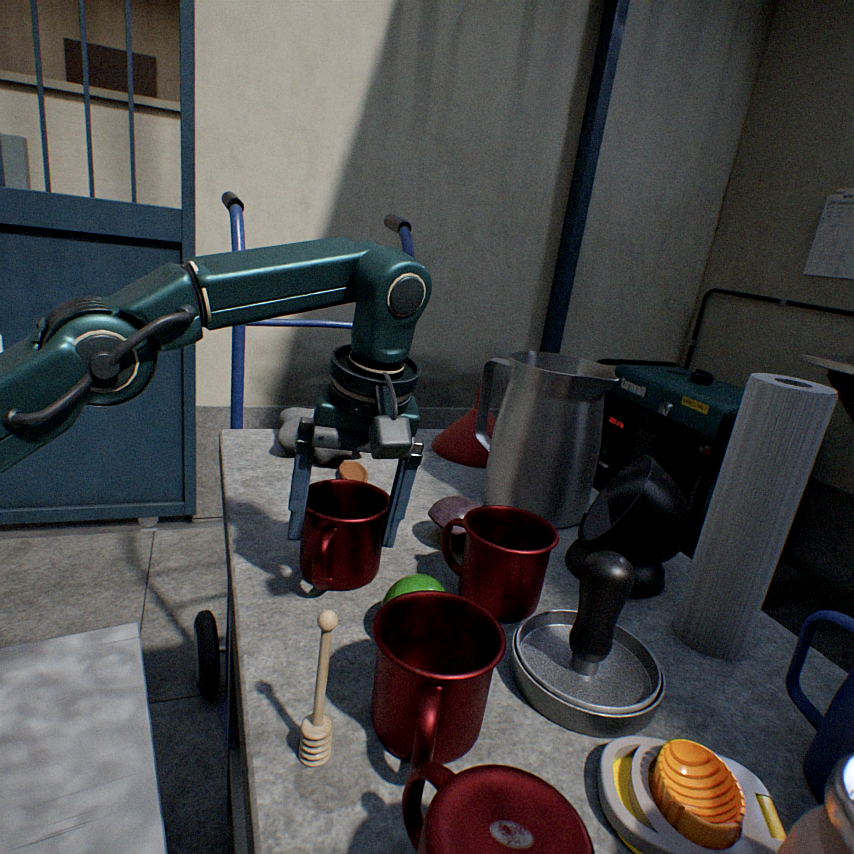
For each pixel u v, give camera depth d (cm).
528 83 207.1
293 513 50.4
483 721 42.3
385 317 40.9
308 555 54.5
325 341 214.2
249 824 34.7
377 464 85.0
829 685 50.8
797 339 220.9
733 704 47.1
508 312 235.5
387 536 53.3
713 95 233.4
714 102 234.6
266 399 214.1
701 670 50.6
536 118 212.4
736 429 49.0
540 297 238.1
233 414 116.8
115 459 198.2
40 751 47.7
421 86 195.5
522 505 71.7
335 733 39.7
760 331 235.5
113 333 34.5
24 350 34.4
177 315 35.3
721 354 253.1
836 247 206.5
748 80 236.4
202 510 219.7
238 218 109.1
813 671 52.4
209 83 175.3
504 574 51.5
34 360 32.7
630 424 222.4
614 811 35.1
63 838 41.6
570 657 48.1
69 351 33.4
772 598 213.2
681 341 271.1
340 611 52.1
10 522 192.0
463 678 35.1
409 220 209.5
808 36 216.8
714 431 194.9
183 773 121.9
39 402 33.4
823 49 211.6
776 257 228.9
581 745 41.3
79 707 52.2
